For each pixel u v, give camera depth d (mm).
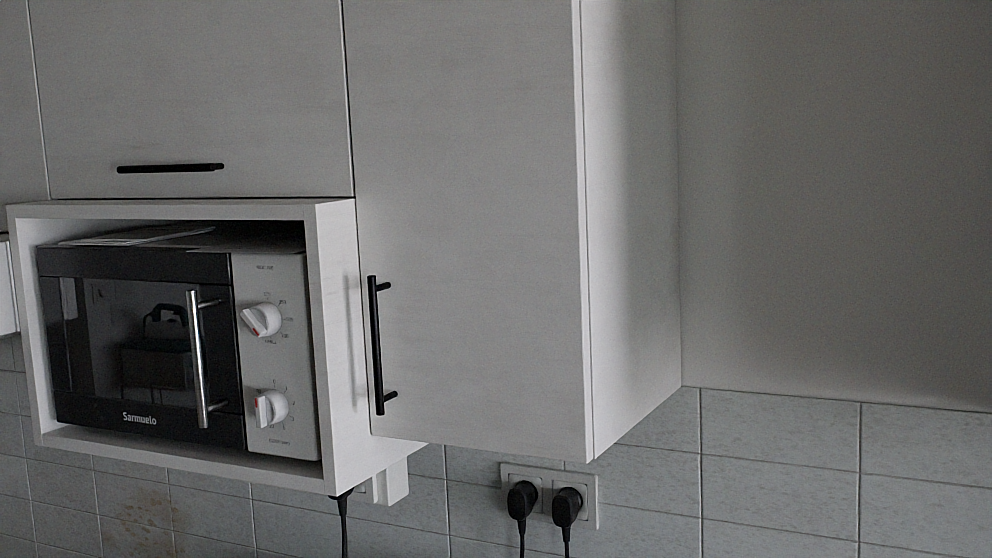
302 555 1684
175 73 1215
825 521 1248
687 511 1335
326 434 1101
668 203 1240
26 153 1369
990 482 1149
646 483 1357
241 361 1160
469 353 1077
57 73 1314
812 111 1183
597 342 1042
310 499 1654
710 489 1314
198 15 1183
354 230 1121
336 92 1106
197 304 1130
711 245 1268
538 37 980
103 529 1923
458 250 1063
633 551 1383
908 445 1186
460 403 1093
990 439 1141
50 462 1970
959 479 1164
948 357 1155
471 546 1514
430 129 1056
